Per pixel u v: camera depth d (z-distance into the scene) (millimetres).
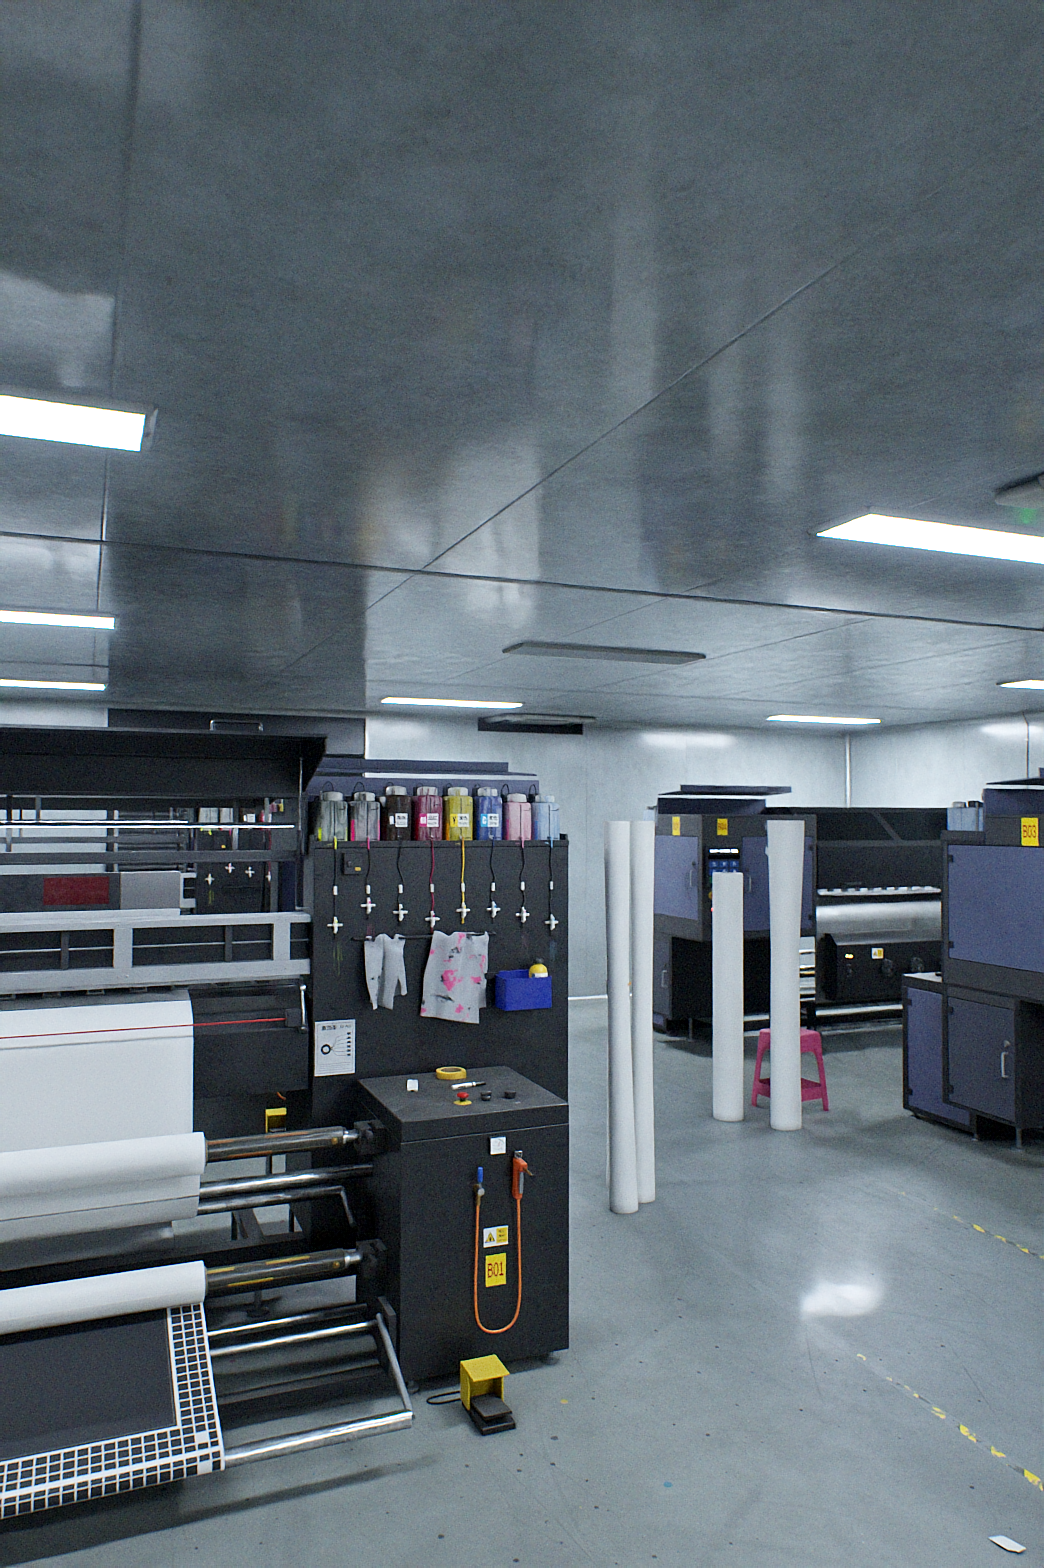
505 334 2203
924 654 6498
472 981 4191
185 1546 2741
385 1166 3624
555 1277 3651
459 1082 3966
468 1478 3026
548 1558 2700
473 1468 3072
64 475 3125
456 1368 3510
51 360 2335
